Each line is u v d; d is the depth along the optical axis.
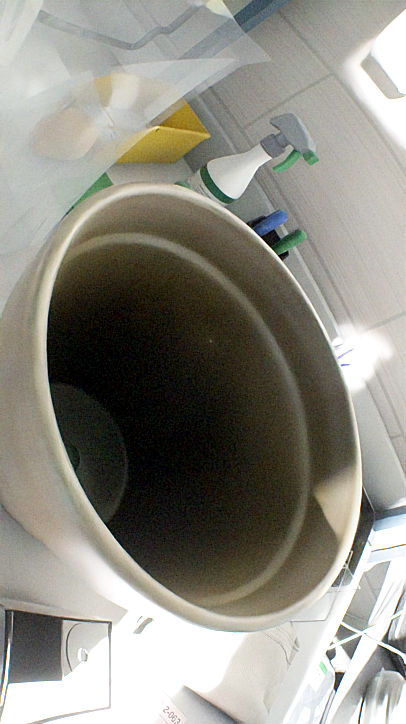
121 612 0.326
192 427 0.364
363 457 0.734
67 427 0.352
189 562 0.263
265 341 0.330
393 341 0.658
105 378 0.371
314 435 0.314
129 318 0.323
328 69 0.533
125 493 0.372
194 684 0.316
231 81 0.622
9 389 0.136
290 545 0.258
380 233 0.608
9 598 0.257
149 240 0.262
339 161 0.596
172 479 0.358
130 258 0.267
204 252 0.290
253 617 0.159
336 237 0.647
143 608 0.142
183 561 0.266
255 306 0.322
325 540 0.247
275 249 0.613
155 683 0.308
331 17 0.487
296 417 0.323
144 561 0.268
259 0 0.483
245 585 0.221
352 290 0.666
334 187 0.617
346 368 0.695
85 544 0.125
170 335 0.341
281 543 0.260
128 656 0.306
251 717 0.322
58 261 0.149
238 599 0.204
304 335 0.318
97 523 0.124
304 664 0.466
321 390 0.317
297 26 0.519
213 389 0.354
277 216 0.562
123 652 0.305
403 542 0.771
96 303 0.293
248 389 0.343
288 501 0.291
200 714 0.321
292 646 0.433
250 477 0.323
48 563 0.298
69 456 0.355
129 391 0.378
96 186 0.486
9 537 0.283
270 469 0.317
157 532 0.315
